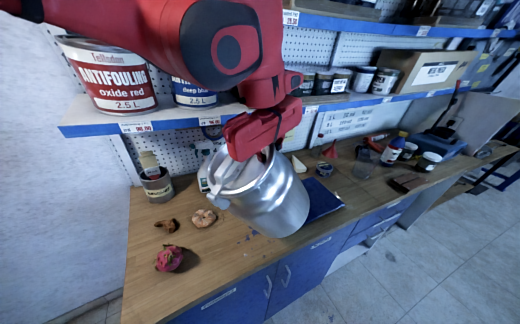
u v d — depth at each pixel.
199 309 0.627
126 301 0.552
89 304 1.224
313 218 0.819
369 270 1.613
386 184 1.102
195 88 0.594
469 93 1.413
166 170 0.821
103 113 0.534
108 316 1.240
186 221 0.768
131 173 0.843
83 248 0.990
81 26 0.222
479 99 1.383
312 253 0.892
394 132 1.742
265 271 0.730
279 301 1.098
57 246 0.924
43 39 0.570
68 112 0.519
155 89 0.731
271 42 0.267
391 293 1.497
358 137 1.591
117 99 0.512
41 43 0.572
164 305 0.549
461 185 2.511
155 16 0.227
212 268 0.634
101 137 0.747
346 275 1.557
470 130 1.445
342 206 0.904
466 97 1.428
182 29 0.197
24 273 0.933
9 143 0.658
